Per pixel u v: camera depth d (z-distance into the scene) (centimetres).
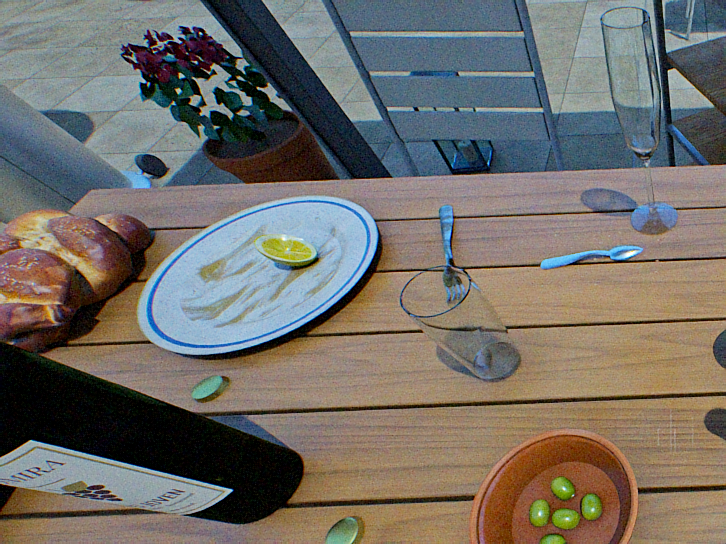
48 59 248.1
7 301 45.1
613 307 48.9
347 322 48.5
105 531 37.1
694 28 253.0
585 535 35.5
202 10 280.1
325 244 54.4
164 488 29.9
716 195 58.7
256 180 149.9
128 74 236.9
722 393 43.4
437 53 82.6
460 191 60.2
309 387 44.2
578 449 37.9
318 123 143.0
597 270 51.9
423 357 45.8
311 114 140.4
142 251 55.1
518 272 52.0
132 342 48.1
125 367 45.9
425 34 255.6
